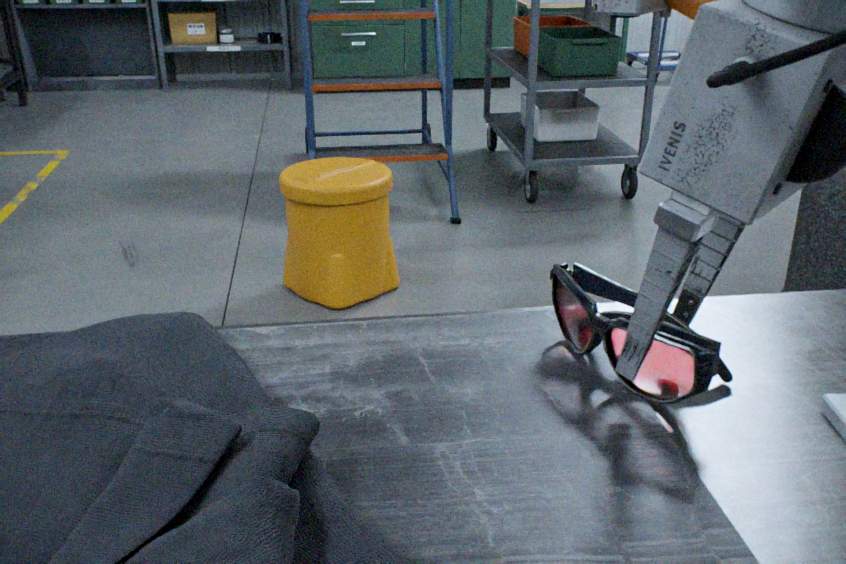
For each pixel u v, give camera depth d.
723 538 0.392
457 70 5.769
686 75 0.399
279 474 0.394
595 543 0.389
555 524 0.400
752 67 0.344
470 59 5.750
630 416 0.484
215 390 0.493
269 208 3.588
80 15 5.913
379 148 3.508
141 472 0.396
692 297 0.521
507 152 4.378
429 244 3.198
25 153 4.388
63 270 2.987
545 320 0.596
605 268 2.978
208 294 2.797
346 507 0.394
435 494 0.421
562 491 0.423
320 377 0.526
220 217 3.487
